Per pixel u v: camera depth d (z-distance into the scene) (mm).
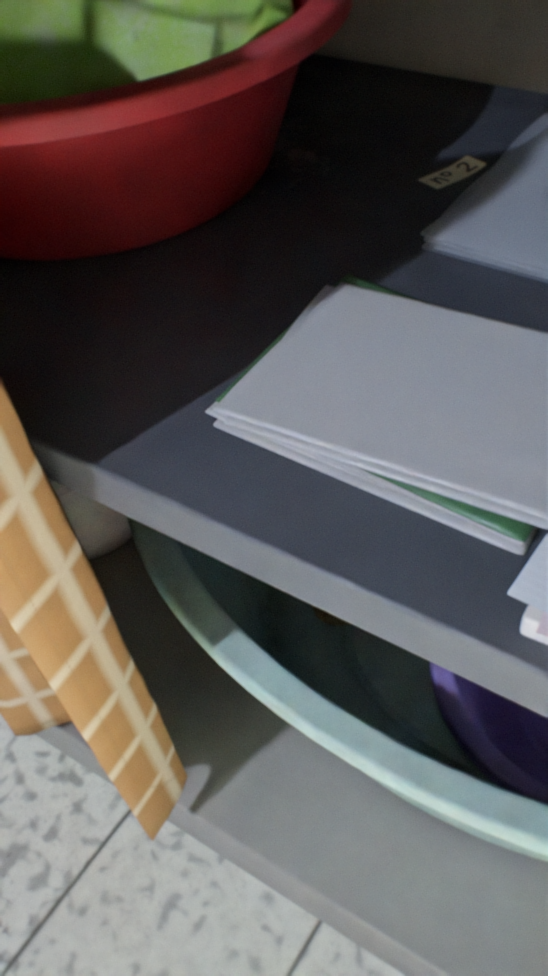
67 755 857
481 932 669
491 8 712
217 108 532
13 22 720
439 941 667
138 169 536
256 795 757
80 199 543
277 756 780
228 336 525
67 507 878
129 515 466
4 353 528
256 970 717
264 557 416
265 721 805
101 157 518
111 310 552
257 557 420
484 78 751
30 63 735
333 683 824
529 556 395
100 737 591
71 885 776
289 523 419
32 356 524
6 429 421
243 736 796
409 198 623
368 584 390
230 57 498
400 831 727
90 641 544
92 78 751
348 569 397
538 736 763
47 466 483
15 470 434
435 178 636
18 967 730
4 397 416
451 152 667
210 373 502
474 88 743
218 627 649
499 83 747
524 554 396
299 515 422
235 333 526
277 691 608
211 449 458
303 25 525
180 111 485
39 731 789
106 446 465
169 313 545
